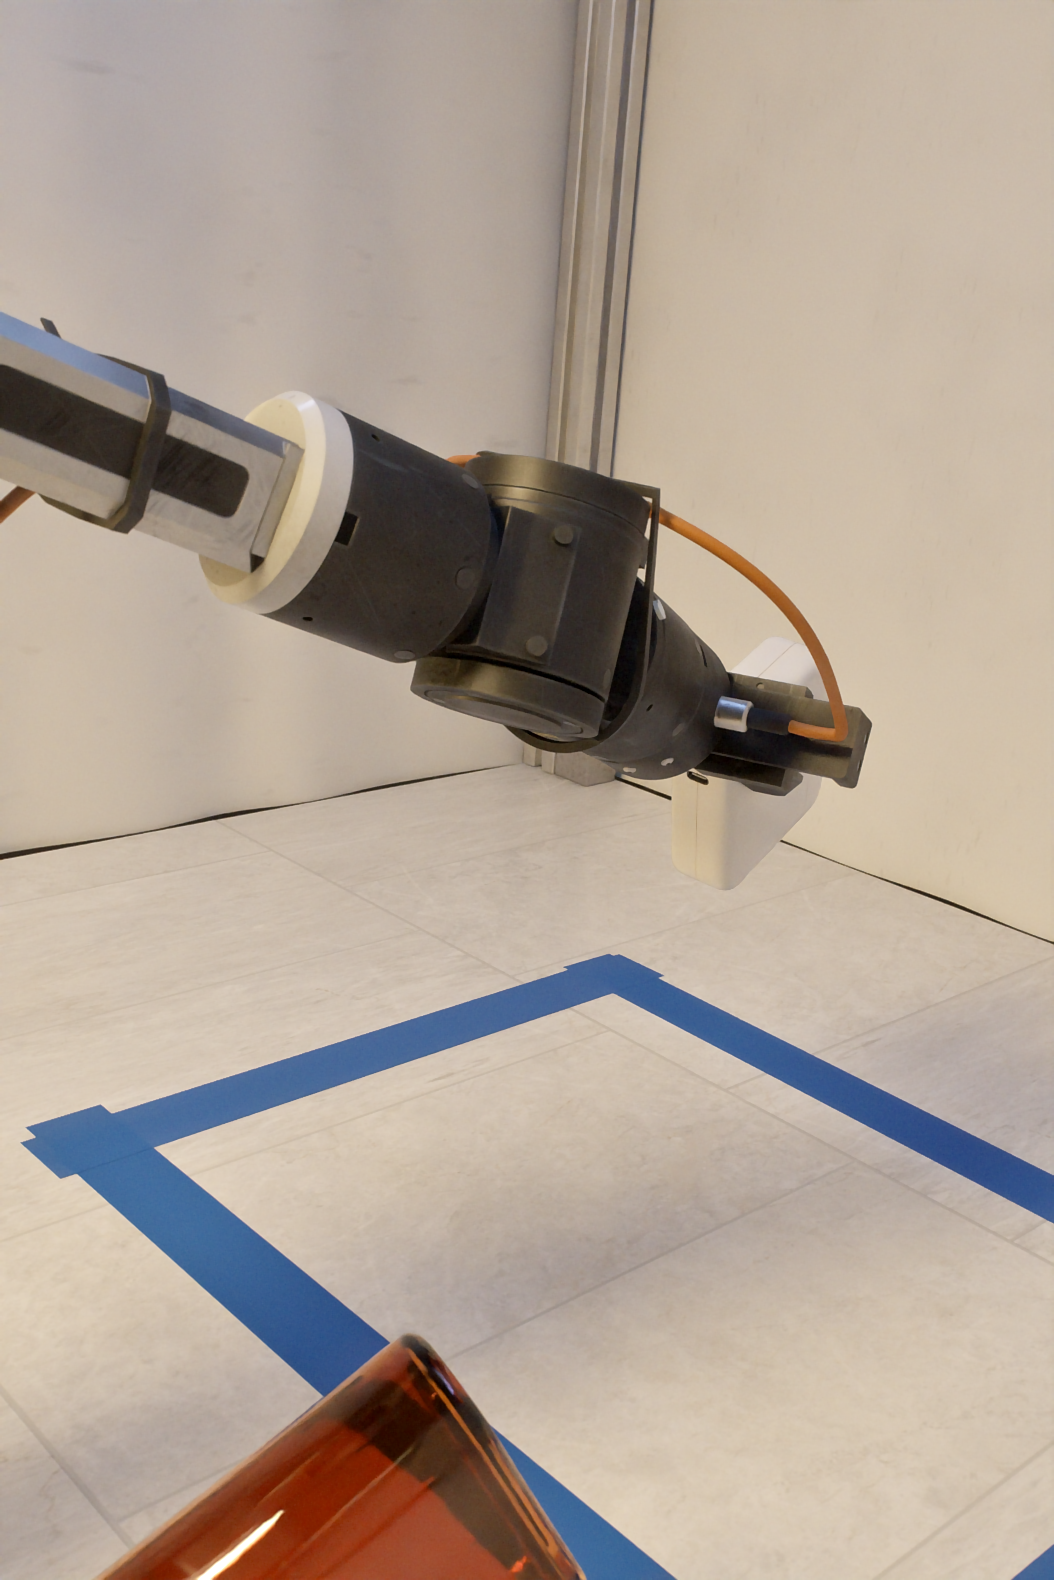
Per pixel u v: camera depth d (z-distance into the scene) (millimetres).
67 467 370
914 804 1178
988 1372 653
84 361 368
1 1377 608
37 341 361
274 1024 904
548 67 1243
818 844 1248
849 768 569
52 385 364
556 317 1310
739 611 1277
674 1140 813
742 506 1259
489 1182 763
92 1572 522
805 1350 658
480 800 1317
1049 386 1051
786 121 1172
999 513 1093
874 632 1179
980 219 1068
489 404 1296
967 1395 638
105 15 1009
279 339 1154
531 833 1247
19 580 1078
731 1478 584
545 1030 921
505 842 1223
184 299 1100
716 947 1056
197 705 1196
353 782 1312
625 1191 764
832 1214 758
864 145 1124
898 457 1141
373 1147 786
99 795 1158
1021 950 1090
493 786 1356
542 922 1076
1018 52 1032
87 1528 540
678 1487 578
